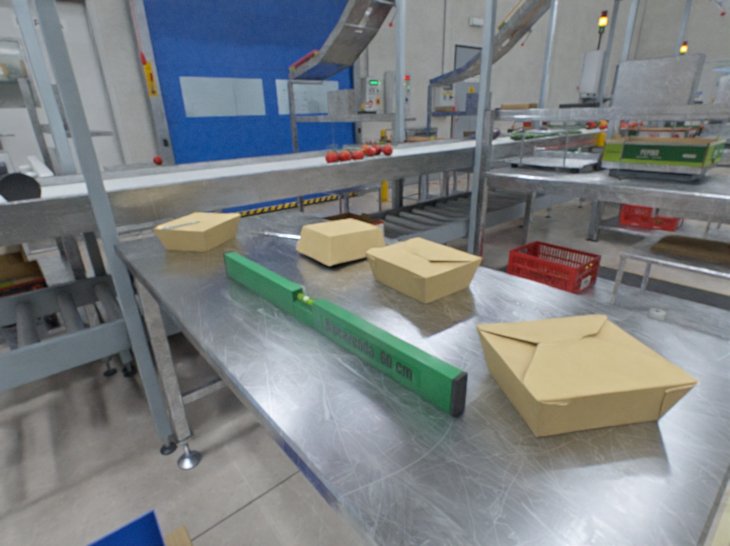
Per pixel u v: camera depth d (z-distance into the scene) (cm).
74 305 146.3
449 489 36.1
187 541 98.4
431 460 39.2
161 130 389.8
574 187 182.8
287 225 123.4
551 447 40.3
